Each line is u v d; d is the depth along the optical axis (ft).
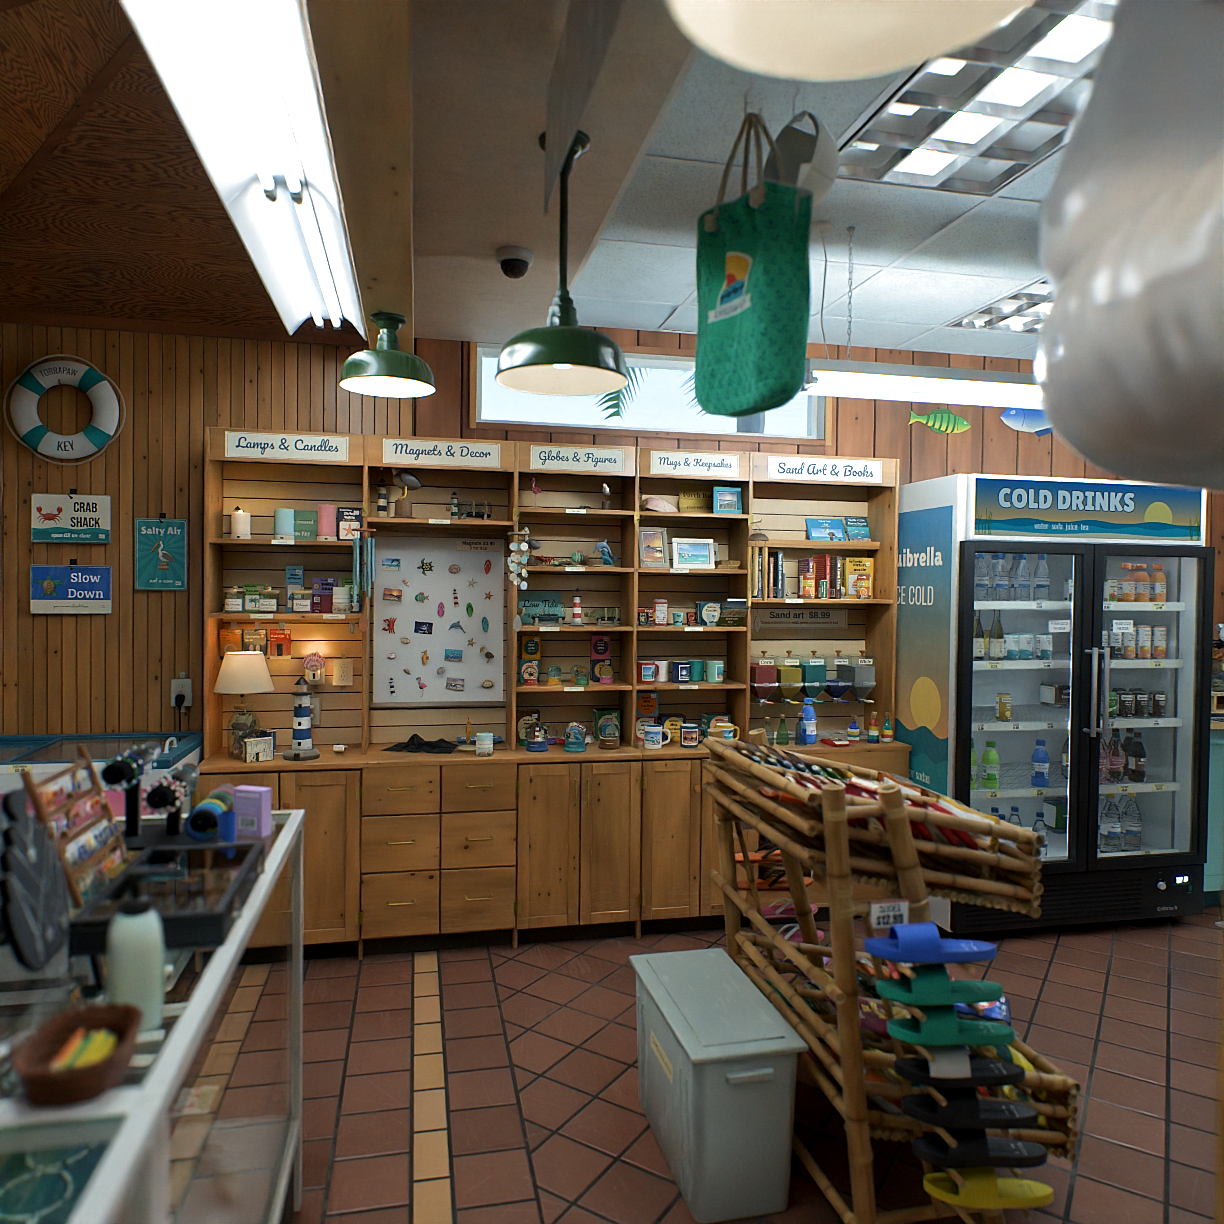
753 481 13.080
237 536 11.747
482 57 5.992
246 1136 6.679
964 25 2.661
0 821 4.389
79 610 11.877
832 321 13.046
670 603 13.678
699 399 6.374
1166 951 12.147
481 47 5.880
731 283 5.950
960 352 14.632
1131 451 2.882
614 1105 8.393
